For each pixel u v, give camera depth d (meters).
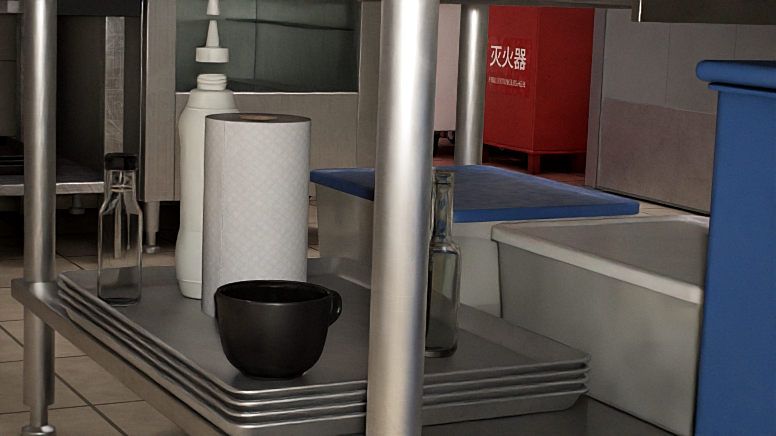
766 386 1.128
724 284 1.165
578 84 5.430
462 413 1.549
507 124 5.523
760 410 1.135
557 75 5.384
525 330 1.719
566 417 1.588
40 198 2.137
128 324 1.713
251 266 1.799
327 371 1.598
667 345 1.923
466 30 2.418
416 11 1.175
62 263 3.486
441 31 5.685
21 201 4.117
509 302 2.143
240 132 1.777
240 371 1.563
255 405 1.432
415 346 1.219
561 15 5.355
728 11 1.337
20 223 3.995
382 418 1.224
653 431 1.550
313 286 1.608
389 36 1.183
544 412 1.604
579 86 5.433
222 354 1.652
